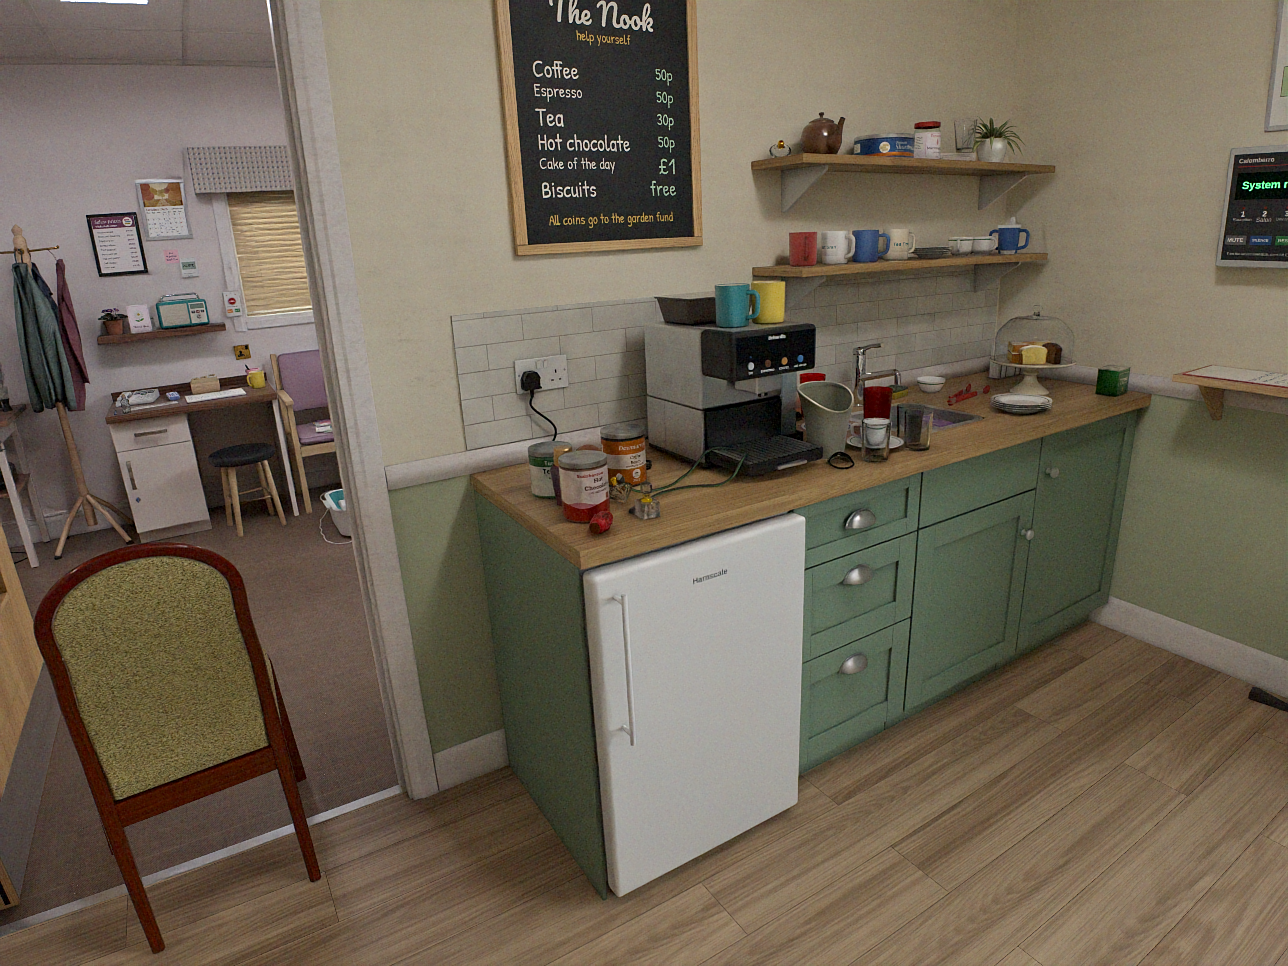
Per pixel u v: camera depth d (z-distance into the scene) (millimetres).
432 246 1747
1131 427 2515
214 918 1687
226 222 4282
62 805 2057
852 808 1964
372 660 2794
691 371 1821
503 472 1926
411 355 1783
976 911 1630
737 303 1723
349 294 1660
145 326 4104
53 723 2366
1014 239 2643
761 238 2237
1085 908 1612
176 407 3908
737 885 1743
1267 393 1971
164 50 3670
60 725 2434
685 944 1596
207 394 4163
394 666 1938
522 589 1751
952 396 2411
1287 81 1963
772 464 1755
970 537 2160
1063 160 2576
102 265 4009
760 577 1655
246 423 4576
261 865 1844
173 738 1554
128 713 1475
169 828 1971
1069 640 2696
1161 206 2336
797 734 1859
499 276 1849
